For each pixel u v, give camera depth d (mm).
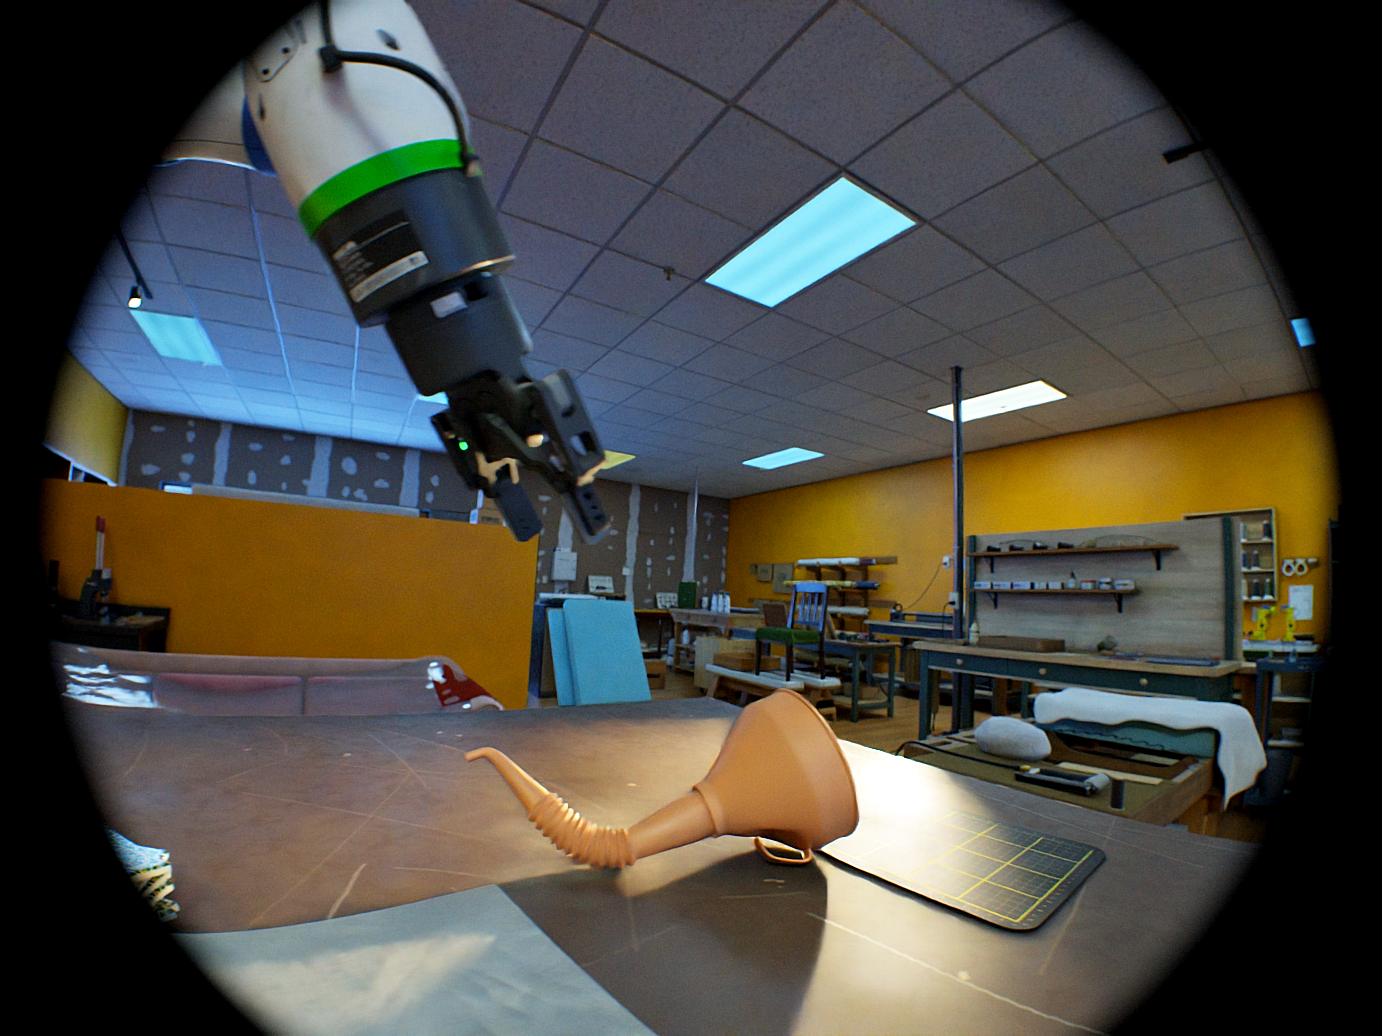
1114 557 3371
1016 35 1608
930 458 7318
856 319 3787
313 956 304
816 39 1757
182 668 2155
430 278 275
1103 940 351
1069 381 4502
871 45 1757
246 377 5244
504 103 2091
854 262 3136
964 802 662
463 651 3793
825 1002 308
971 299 3404
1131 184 2219
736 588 10702
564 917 391
